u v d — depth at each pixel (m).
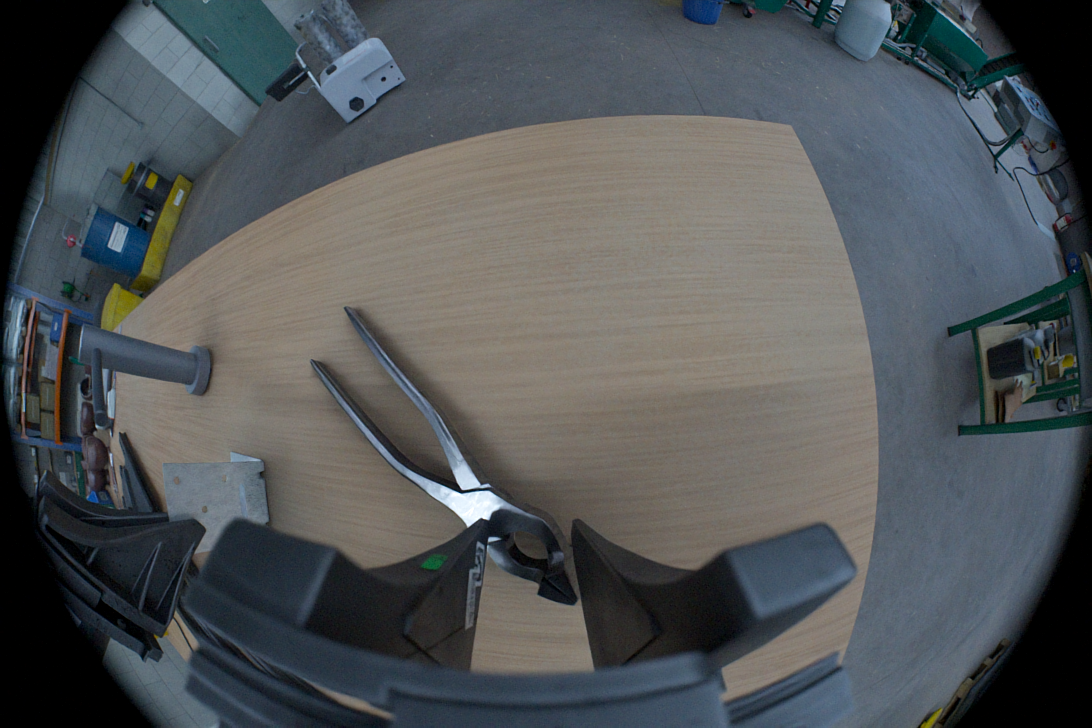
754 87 1.142
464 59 1.448
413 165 0.207
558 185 0.184
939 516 0.652
